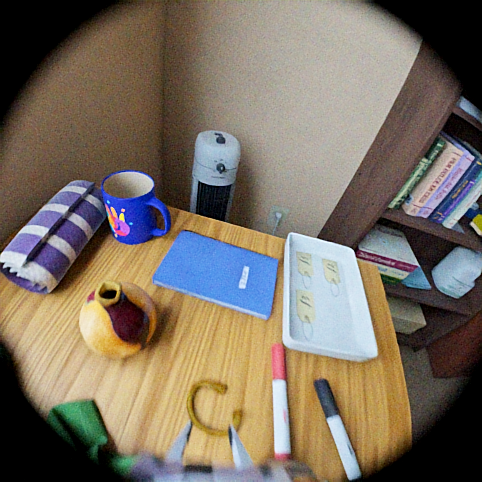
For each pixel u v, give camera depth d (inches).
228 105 33.13
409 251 35.55
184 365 11.42
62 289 12.57
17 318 10.74
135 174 15.40
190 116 35.10
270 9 24.33
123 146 27.64
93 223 14.42
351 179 36.38
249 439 9.70
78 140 19.92
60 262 11.83
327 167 36.83
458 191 24.34
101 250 15.03
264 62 28.59
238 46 27.76
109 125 23.68
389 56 25.15
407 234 41.16
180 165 41.27
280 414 10.16
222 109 33.65
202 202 30.24
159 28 25.76
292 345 12.47
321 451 9.75
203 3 24.75
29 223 11.88
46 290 11.70
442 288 37.78
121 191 15.86
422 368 45.27
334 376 12.49
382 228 38.35
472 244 26.91
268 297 14.73
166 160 41.06
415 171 24.07
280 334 13.67
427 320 46.81
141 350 10.64
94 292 9.87
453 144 23.10
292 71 28.75
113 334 9.17
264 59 28.34
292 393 11.49
